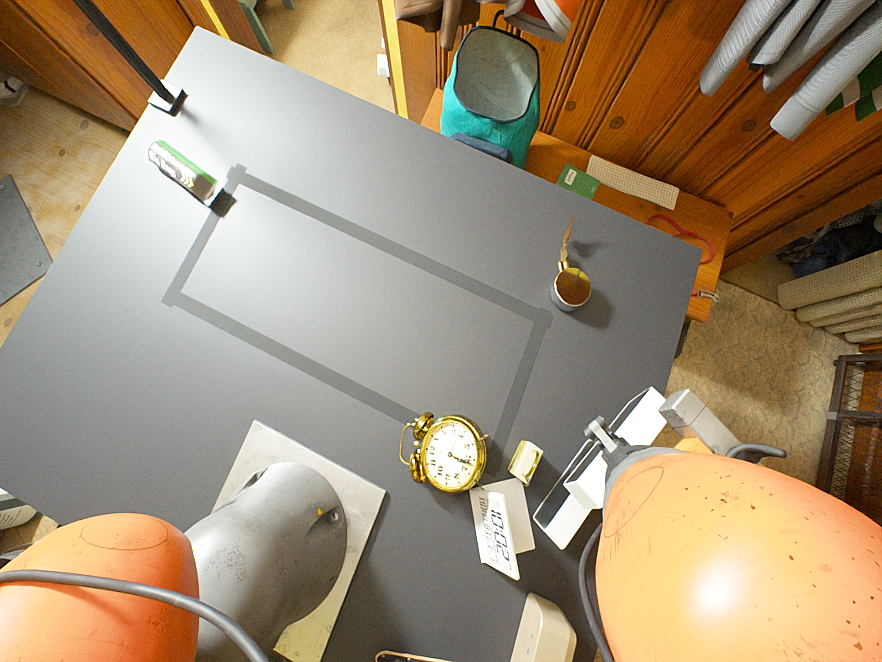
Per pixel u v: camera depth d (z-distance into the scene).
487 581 0.588
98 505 0.610
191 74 0.766
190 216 0.707
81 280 0.683
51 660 0.178
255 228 0.702
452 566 0.592
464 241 0.696
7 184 1.586
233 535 0.410
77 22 1.101
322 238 0.697
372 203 0.711
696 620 0.114
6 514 1.143
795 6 0.519
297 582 0.461
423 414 0.594
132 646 0.203
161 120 0.746
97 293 0.678
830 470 1.333
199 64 0.771
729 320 1.479
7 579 0.200
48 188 1.596
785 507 0.118
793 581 0.104
